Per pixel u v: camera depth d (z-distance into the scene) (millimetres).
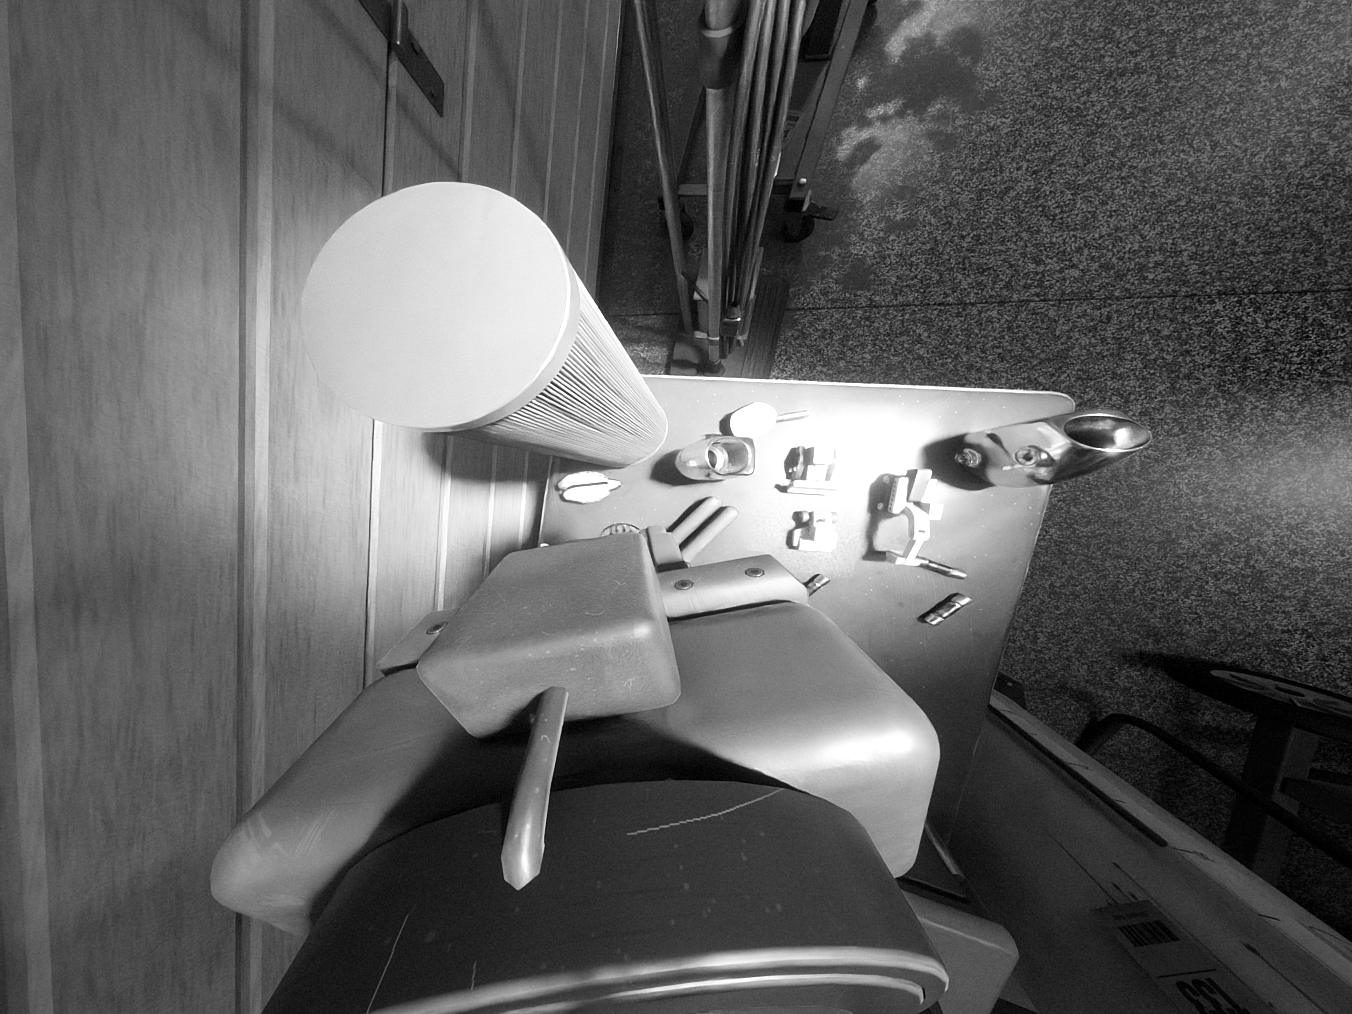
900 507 324
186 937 265
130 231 203
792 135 684
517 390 119
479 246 119
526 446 192
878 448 353
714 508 357
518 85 520
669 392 392
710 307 523
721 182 306
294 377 289
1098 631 756
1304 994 263
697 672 50
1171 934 298
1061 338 737
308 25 271
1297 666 695
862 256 801
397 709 53
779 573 75
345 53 297
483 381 122
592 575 53
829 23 615
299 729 326
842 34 654
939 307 778
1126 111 694
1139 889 338
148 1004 249
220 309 243
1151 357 710
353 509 351
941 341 781
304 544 311
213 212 234
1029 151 728
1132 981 297
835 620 371
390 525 394
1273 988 268
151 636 230
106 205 195
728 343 546
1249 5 650
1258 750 618
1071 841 389
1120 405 725
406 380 128
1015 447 271
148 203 208
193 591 246
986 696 349
